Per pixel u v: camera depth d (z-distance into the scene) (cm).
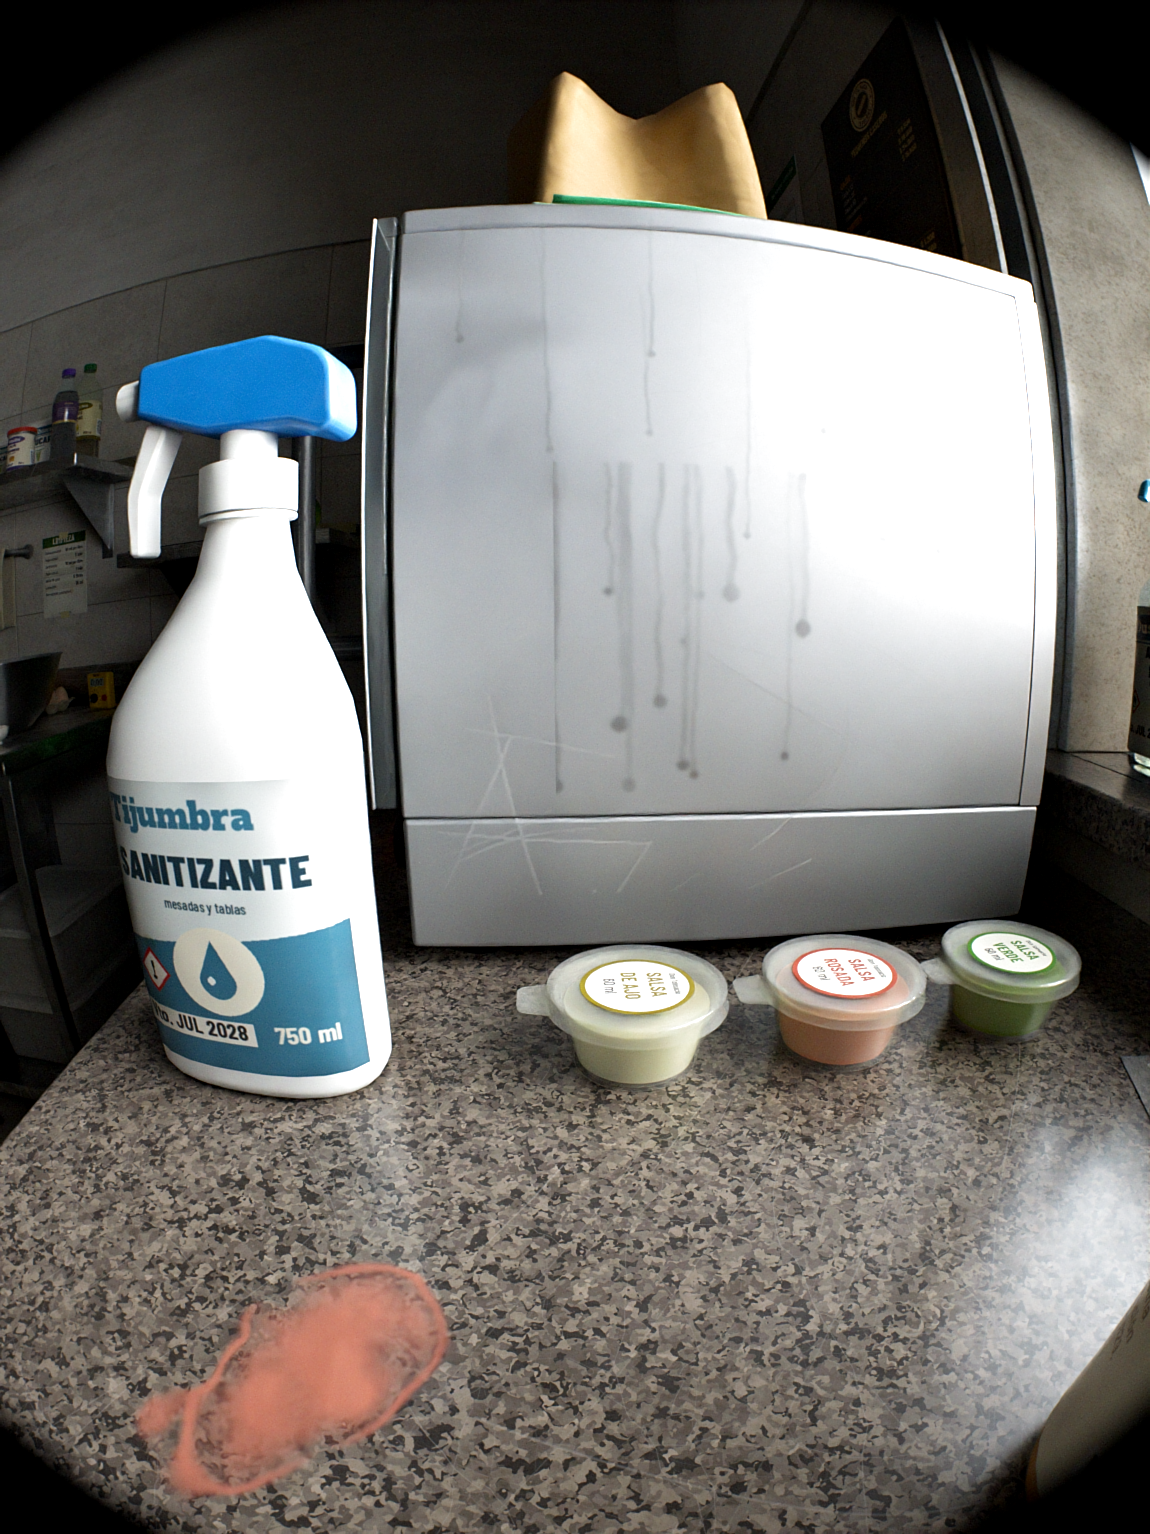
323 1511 9.6
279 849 22.2
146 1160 20.4
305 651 22.2
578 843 34.0
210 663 21.2
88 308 137.3
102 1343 12.7
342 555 159.2
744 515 30.6
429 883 34.2
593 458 29.8
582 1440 12.2
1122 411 39.4
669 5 118.6
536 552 30.8
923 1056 26.7
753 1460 11.2
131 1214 17.8
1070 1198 17.5
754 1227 19.0
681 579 31.3
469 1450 11.8
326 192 133.9
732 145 39.2
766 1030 29.7
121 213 129.3
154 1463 9.6
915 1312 14.8
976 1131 21.8
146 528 22.2
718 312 28.2
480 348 28.4
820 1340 14.5
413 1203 20.2
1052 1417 9.1
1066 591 44.1
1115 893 39.8
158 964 23.6
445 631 31.4
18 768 108.3
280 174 131.2
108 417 146.3
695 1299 16.5
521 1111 25.0
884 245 27.2
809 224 78.6
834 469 30.2
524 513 30.3
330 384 20.0
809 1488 10.2
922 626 32.0
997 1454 9.7
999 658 32.5
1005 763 33.8
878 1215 18.8
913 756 33.6
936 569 31.4
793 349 28.7
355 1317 15.5
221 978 23.1
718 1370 14.0
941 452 30.0
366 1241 18.4
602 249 27.3
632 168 43.2
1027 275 38.3
